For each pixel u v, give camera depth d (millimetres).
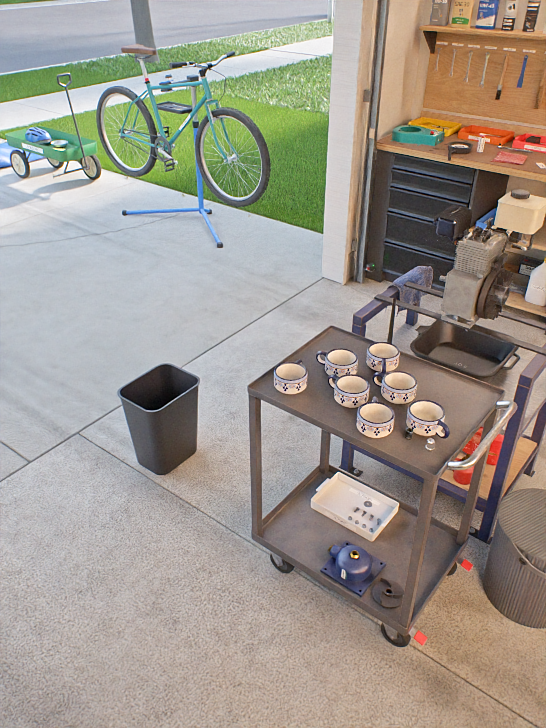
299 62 10950
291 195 5552
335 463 2813
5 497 2649
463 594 2264
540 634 2140
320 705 1944
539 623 2140
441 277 2334
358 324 2358
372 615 2029
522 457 2581
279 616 2190
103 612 2205
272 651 2086
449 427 1776
